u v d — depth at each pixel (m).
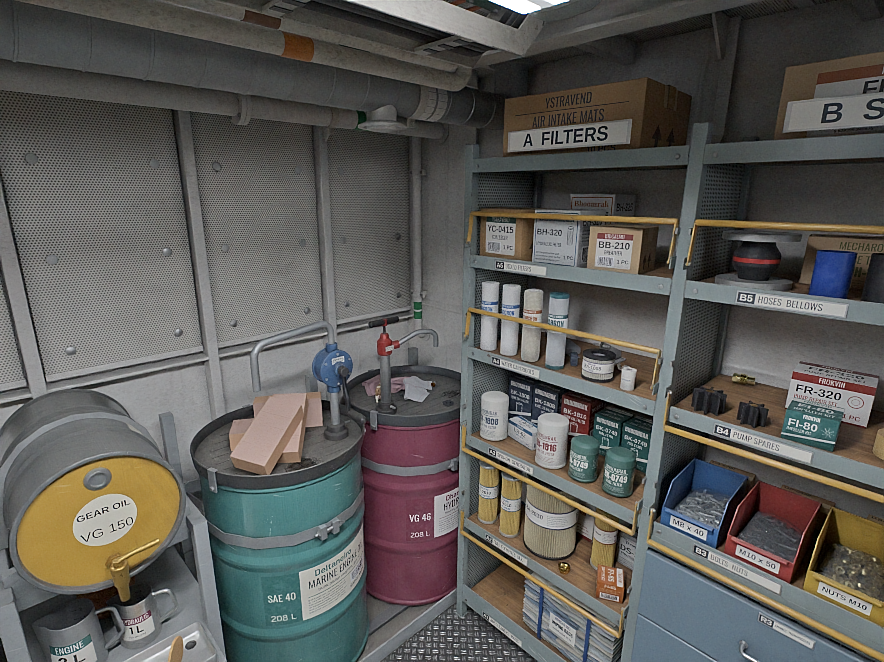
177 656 1.405
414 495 2.057
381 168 2.378
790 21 1.321
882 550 1.246
